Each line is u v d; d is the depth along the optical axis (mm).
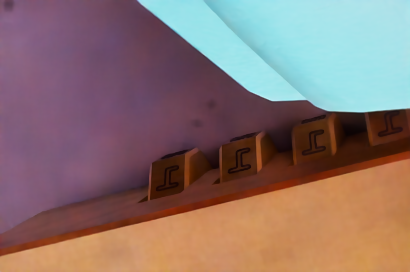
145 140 133
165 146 132
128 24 129
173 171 118
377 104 51
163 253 102
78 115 133
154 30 129
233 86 129
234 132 131
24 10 131
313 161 108
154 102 131
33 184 136
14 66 133
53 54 132
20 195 137
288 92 53
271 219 99
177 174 118
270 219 99
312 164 106
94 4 129
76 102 133
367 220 98
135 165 134
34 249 104
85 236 103
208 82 130
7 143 136
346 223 98
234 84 129
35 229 114
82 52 131
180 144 132
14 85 134
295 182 99
